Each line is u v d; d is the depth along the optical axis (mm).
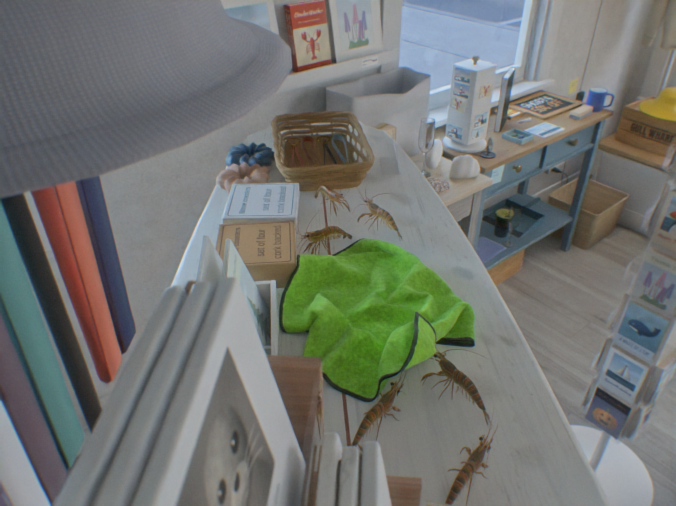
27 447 297
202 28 221
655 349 1518
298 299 821
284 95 1947
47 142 169
